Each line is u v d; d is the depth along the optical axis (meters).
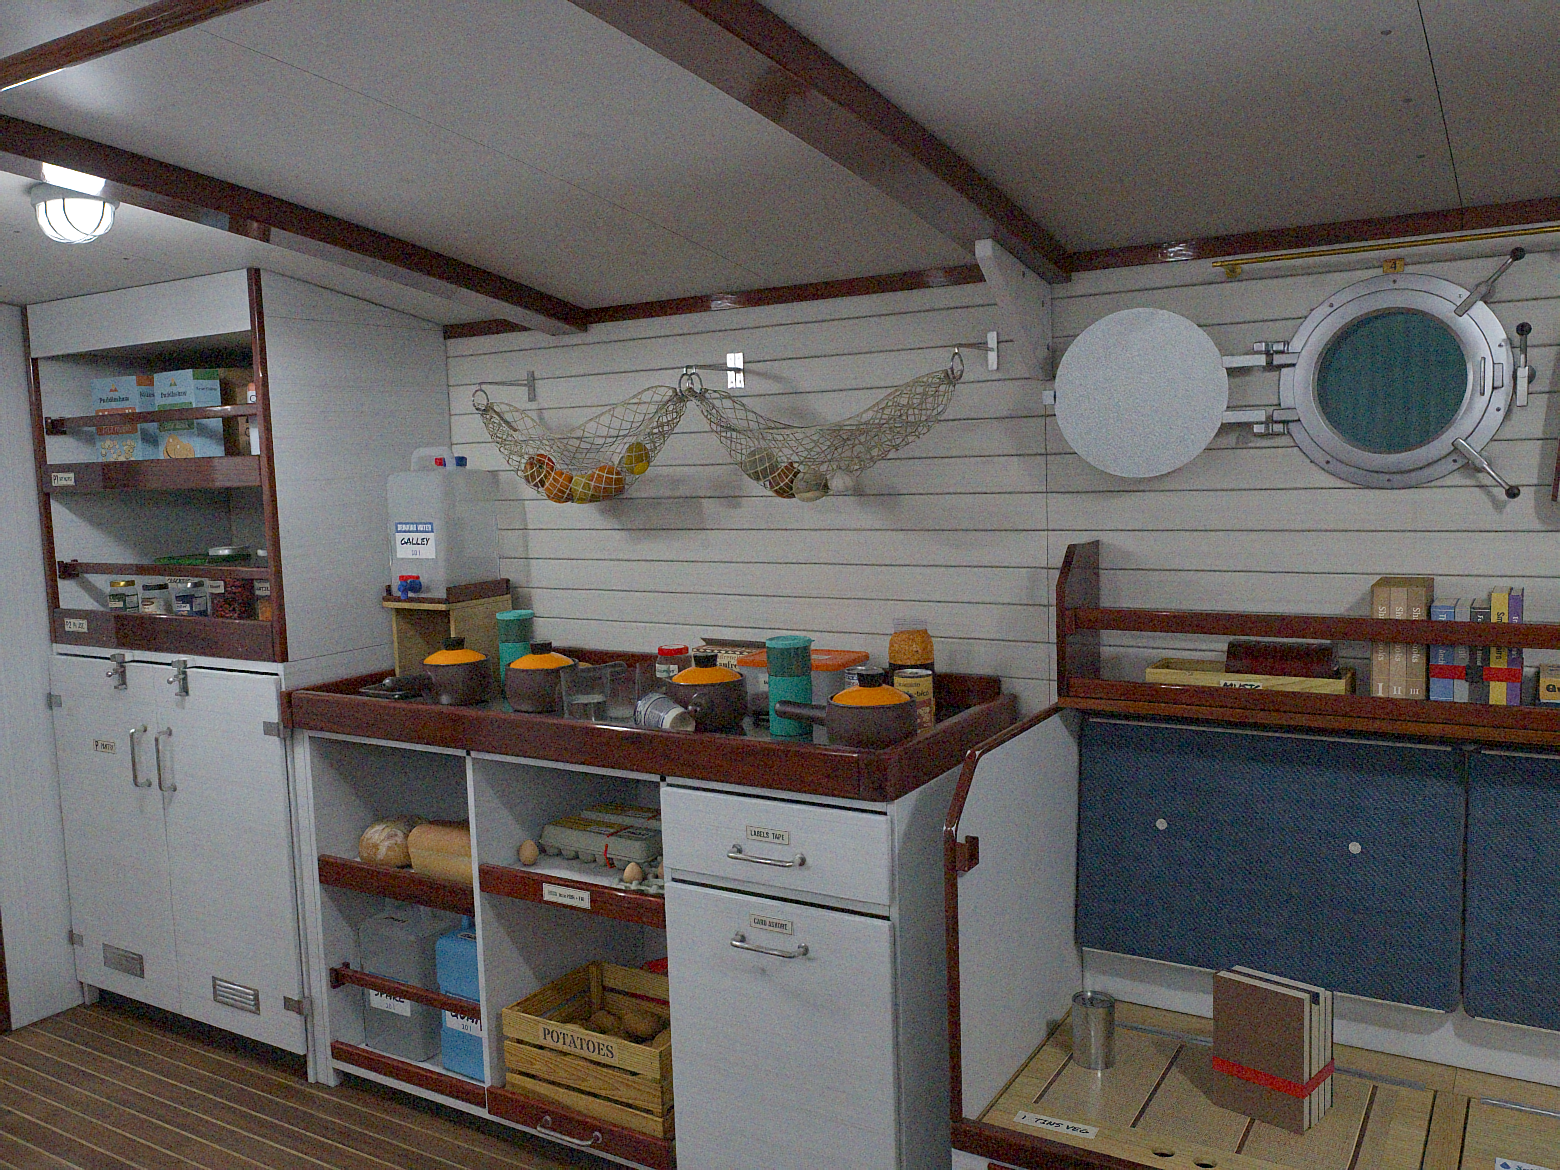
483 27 1.563
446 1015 2.871
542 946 2.823
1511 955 2.054
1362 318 2.139
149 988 3.286
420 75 1.722
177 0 1.349
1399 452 2.127
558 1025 2.584
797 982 2.230
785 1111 2.271
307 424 2.945
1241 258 2.264
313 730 2.846
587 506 3.109
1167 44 1.560
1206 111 1.759
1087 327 2.421
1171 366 2.252
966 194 1.994
